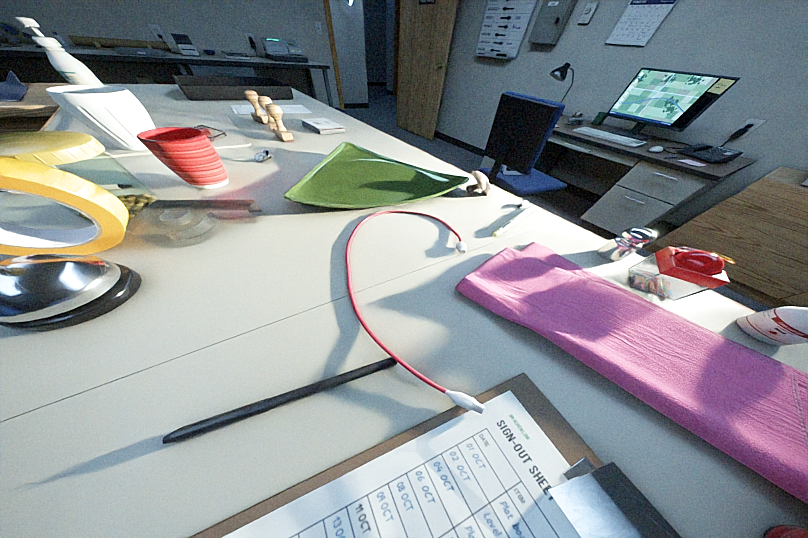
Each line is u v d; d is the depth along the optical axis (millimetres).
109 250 247
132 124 387
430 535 119
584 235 338
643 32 1594
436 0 2370
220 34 2233
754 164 1521
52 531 113
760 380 186
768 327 216
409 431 150
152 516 118
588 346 185
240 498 125
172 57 1890
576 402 173
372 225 316
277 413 154
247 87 760
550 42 1945
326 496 126
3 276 160
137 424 144
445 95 3095
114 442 138
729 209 1383
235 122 600
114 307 198
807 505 141
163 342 182
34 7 1723
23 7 1705
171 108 648
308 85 2872
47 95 648
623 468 147
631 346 201
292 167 430
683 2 1428
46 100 614
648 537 116
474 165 2869
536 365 191
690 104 1423
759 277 1426
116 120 373
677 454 154
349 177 400
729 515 135
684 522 131
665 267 233
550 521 126
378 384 172
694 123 1625
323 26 2522
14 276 162
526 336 210
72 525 114
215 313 203
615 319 221
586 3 1734
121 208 239
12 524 113
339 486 129
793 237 1259
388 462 138
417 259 274
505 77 2417
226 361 175
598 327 212
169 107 653
